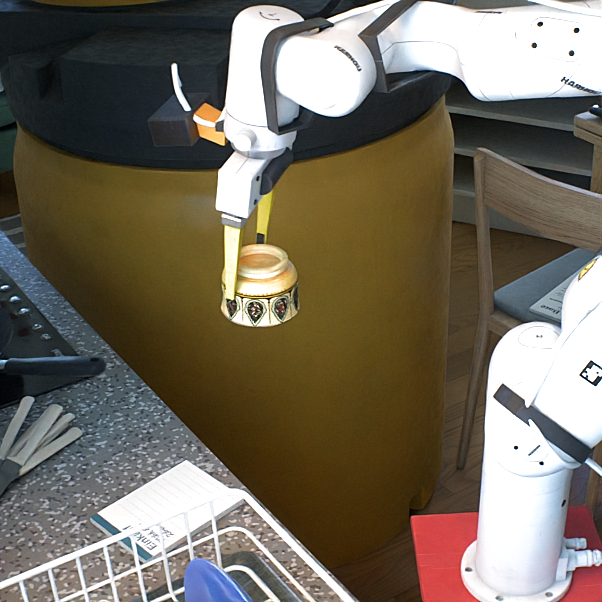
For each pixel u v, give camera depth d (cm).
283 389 218.4
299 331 212.9
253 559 120.3
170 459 136.9
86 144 199.3
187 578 98.0
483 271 249.5
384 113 201.9
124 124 192.7
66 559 104.1
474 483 270.7
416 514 261.6
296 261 205.4
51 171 211.5
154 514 126.7
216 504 128.0
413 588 240.1
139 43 197.6
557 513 112.9
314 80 102.4
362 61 102.8
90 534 125.0
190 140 113.9
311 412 223.0
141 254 204.9
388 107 202.1
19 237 396.4
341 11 211.4
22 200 225.3
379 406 231.8
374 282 216.1
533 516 111.9
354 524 243.0
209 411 220.0
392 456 241.7
